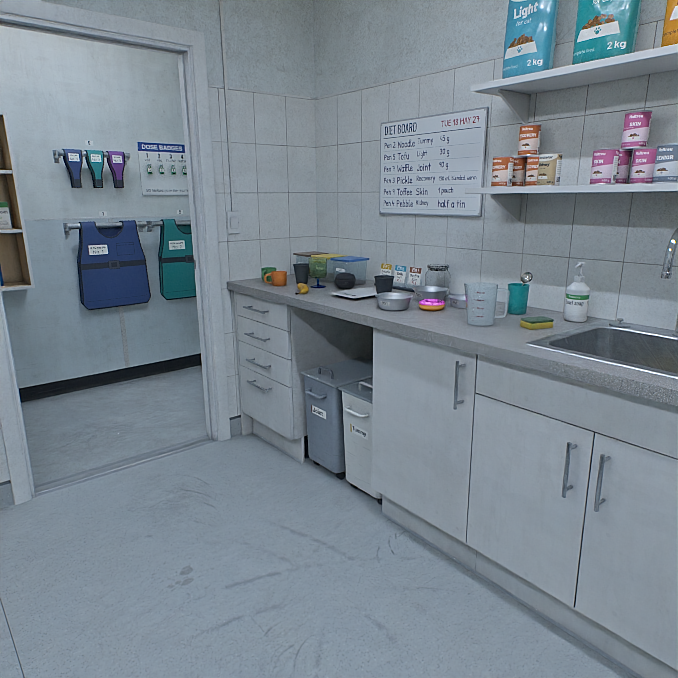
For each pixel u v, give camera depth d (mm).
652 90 1797
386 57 2648
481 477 1861
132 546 2222
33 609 1898
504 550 1838
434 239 2602
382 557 2139
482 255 2407
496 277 2370
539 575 1745
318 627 1801
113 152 3731
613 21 1695
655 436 1396
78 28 2333
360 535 2276
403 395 2092
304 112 3084
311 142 3151
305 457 2938
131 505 2513
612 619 1577
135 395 3886
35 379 3804
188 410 3607
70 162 3573
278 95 2964
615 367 1471
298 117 3067
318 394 2649
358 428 2448
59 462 2925
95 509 2485
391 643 1736
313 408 2705
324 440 2687
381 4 2619
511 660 1674
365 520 2380
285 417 2808
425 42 2458
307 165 3165
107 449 3067
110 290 3885
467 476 1909
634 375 1406
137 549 2203
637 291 1933
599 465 1479
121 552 2186
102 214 3861
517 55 1947
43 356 3806
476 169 2341
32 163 3545
